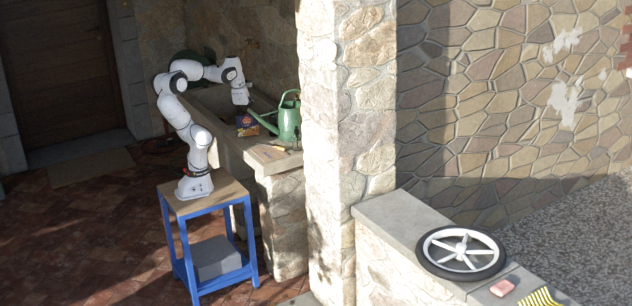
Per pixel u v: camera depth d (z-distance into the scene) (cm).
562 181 421.7
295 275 361.7
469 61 326.9
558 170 413.6
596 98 409.7
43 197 464.8
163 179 486.6
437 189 349.4
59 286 357.8
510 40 339.2
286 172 332.0
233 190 327.0
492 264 234.7
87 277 366.2
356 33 260.8
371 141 287.2
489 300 222.0
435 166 341.5
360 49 264.7
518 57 348.1
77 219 432.5
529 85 362.7
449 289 235.8
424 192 344.2
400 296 275.4
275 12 373.5
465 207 369.7
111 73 564.6
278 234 344.0
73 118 562.7
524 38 345.3
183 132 312.3
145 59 536.2
